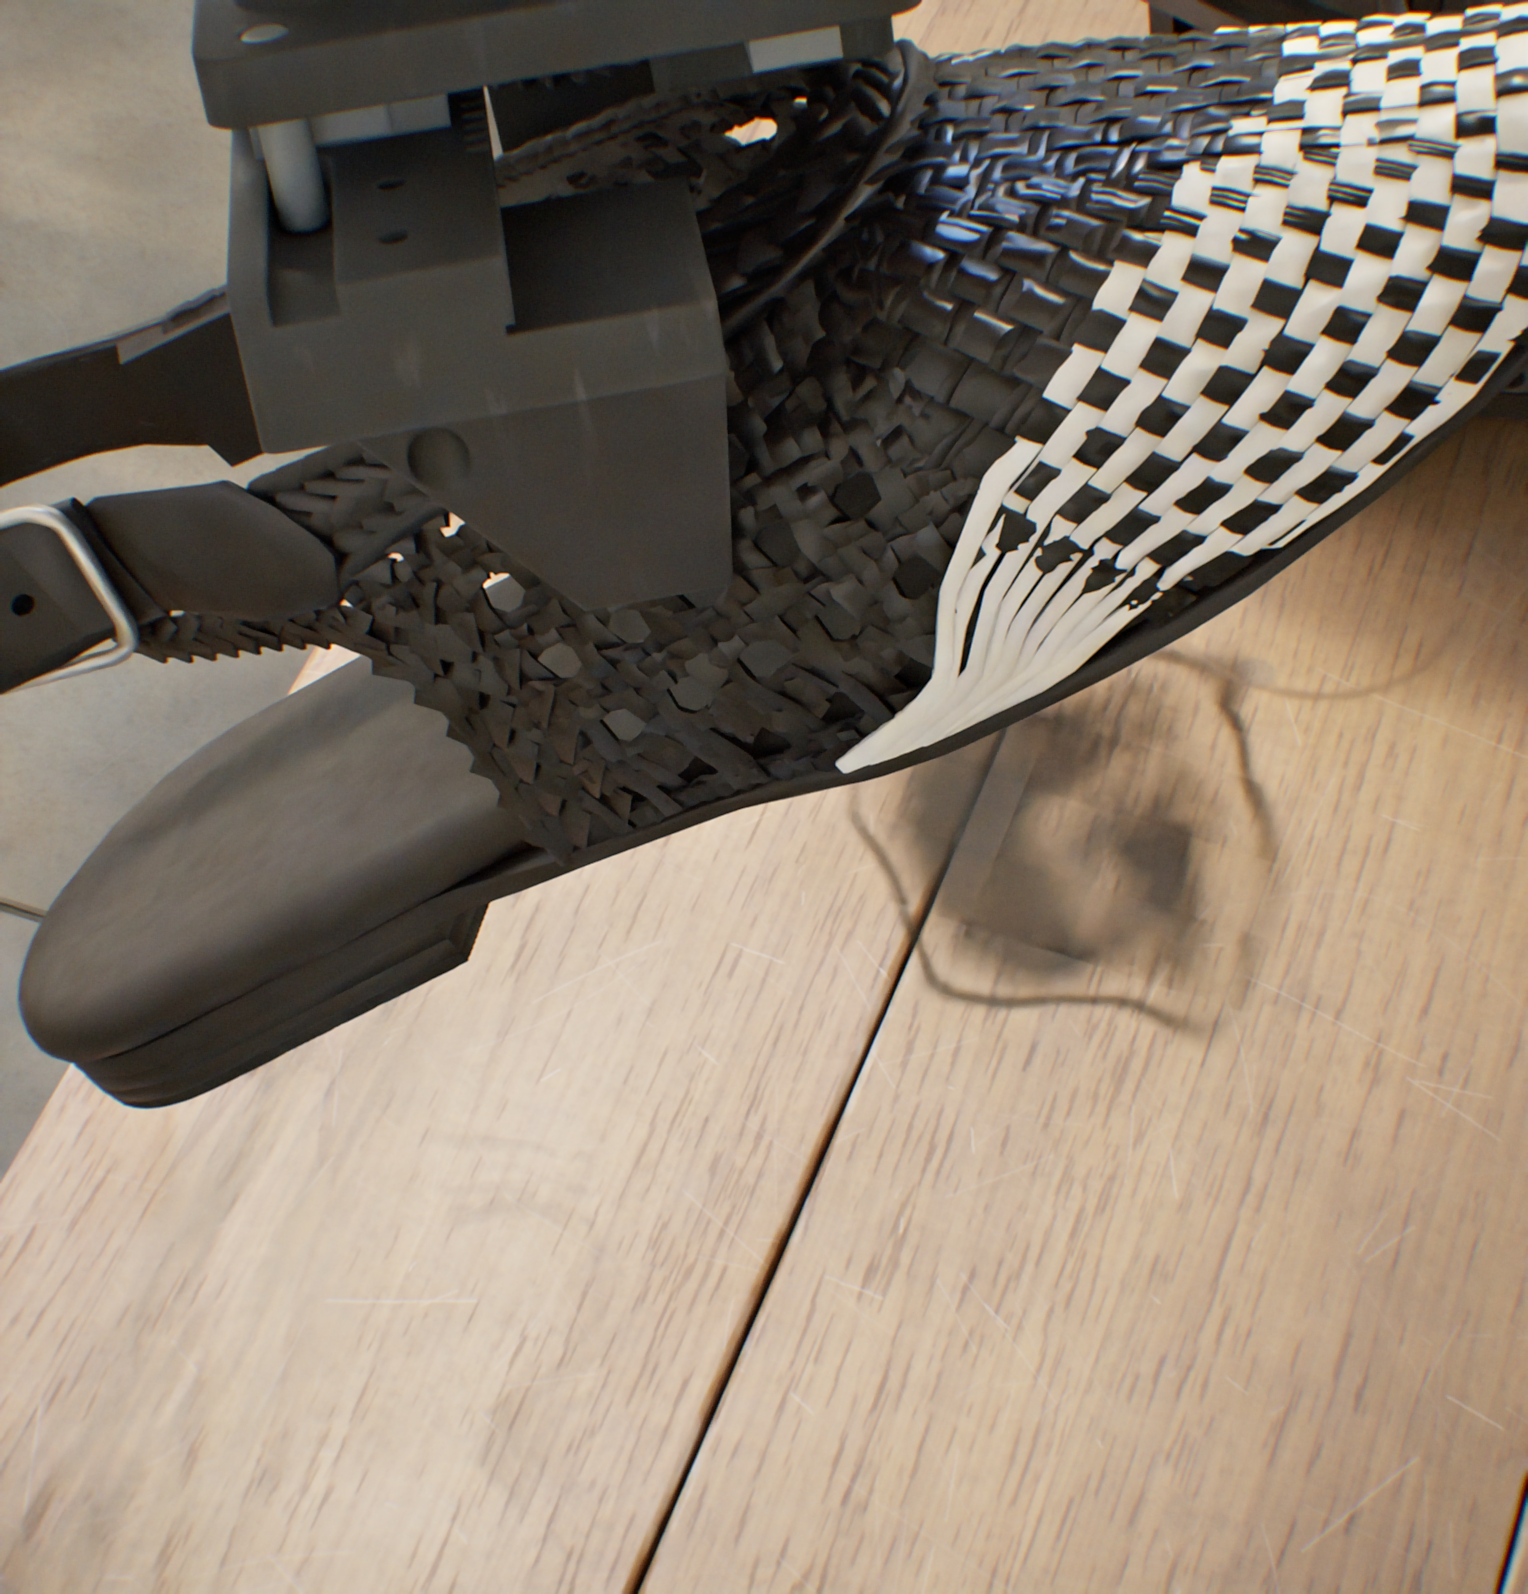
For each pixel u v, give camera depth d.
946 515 0.395
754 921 0.792
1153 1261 0.743
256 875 0.475
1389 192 0.383
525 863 0.446
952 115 0.405
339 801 0.475
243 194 0.373
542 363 0.356
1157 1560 0.703
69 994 0.490
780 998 0.780
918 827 0.808
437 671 0.425
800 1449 0.715
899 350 0.392
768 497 0.399
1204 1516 0.709
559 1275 0.737
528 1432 0.716
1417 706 0.834
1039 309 0.388
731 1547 0.702
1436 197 0.383
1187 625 0.399
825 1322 0.732
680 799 0.427
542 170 0.451
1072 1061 0.772
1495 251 0.384
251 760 0.506
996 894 0.797
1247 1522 0.709
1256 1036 0.778
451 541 0.412
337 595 0.420
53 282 2.172
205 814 0.503
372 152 0.378
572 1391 0.721
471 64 0.359
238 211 0.369
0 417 0.494
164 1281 0.733
